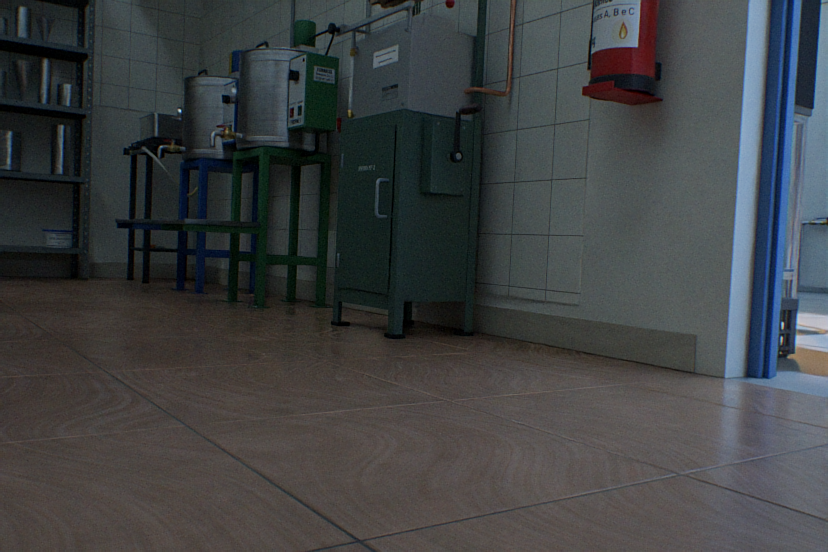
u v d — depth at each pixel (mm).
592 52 1799
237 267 3071
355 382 1425
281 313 2677
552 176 2112
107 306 2643
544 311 2140
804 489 882
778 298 1724
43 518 688
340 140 2364
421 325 2495
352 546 657
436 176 2101
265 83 2843
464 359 1782
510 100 2257
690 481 893
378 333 2217
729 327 1678
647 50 1739
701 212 1735
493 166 2316
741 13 1660
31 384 1271
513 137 2245
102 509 717
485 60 2353
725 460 994
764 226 1694
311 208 3290
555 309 2105
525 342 2166
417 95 2122
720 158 1697
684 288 1769
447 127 2111
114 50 4219
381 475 862
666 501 816
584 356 1930
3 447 902
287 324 2343
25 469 824
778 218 1686
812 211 7075
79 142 4135
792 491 873
